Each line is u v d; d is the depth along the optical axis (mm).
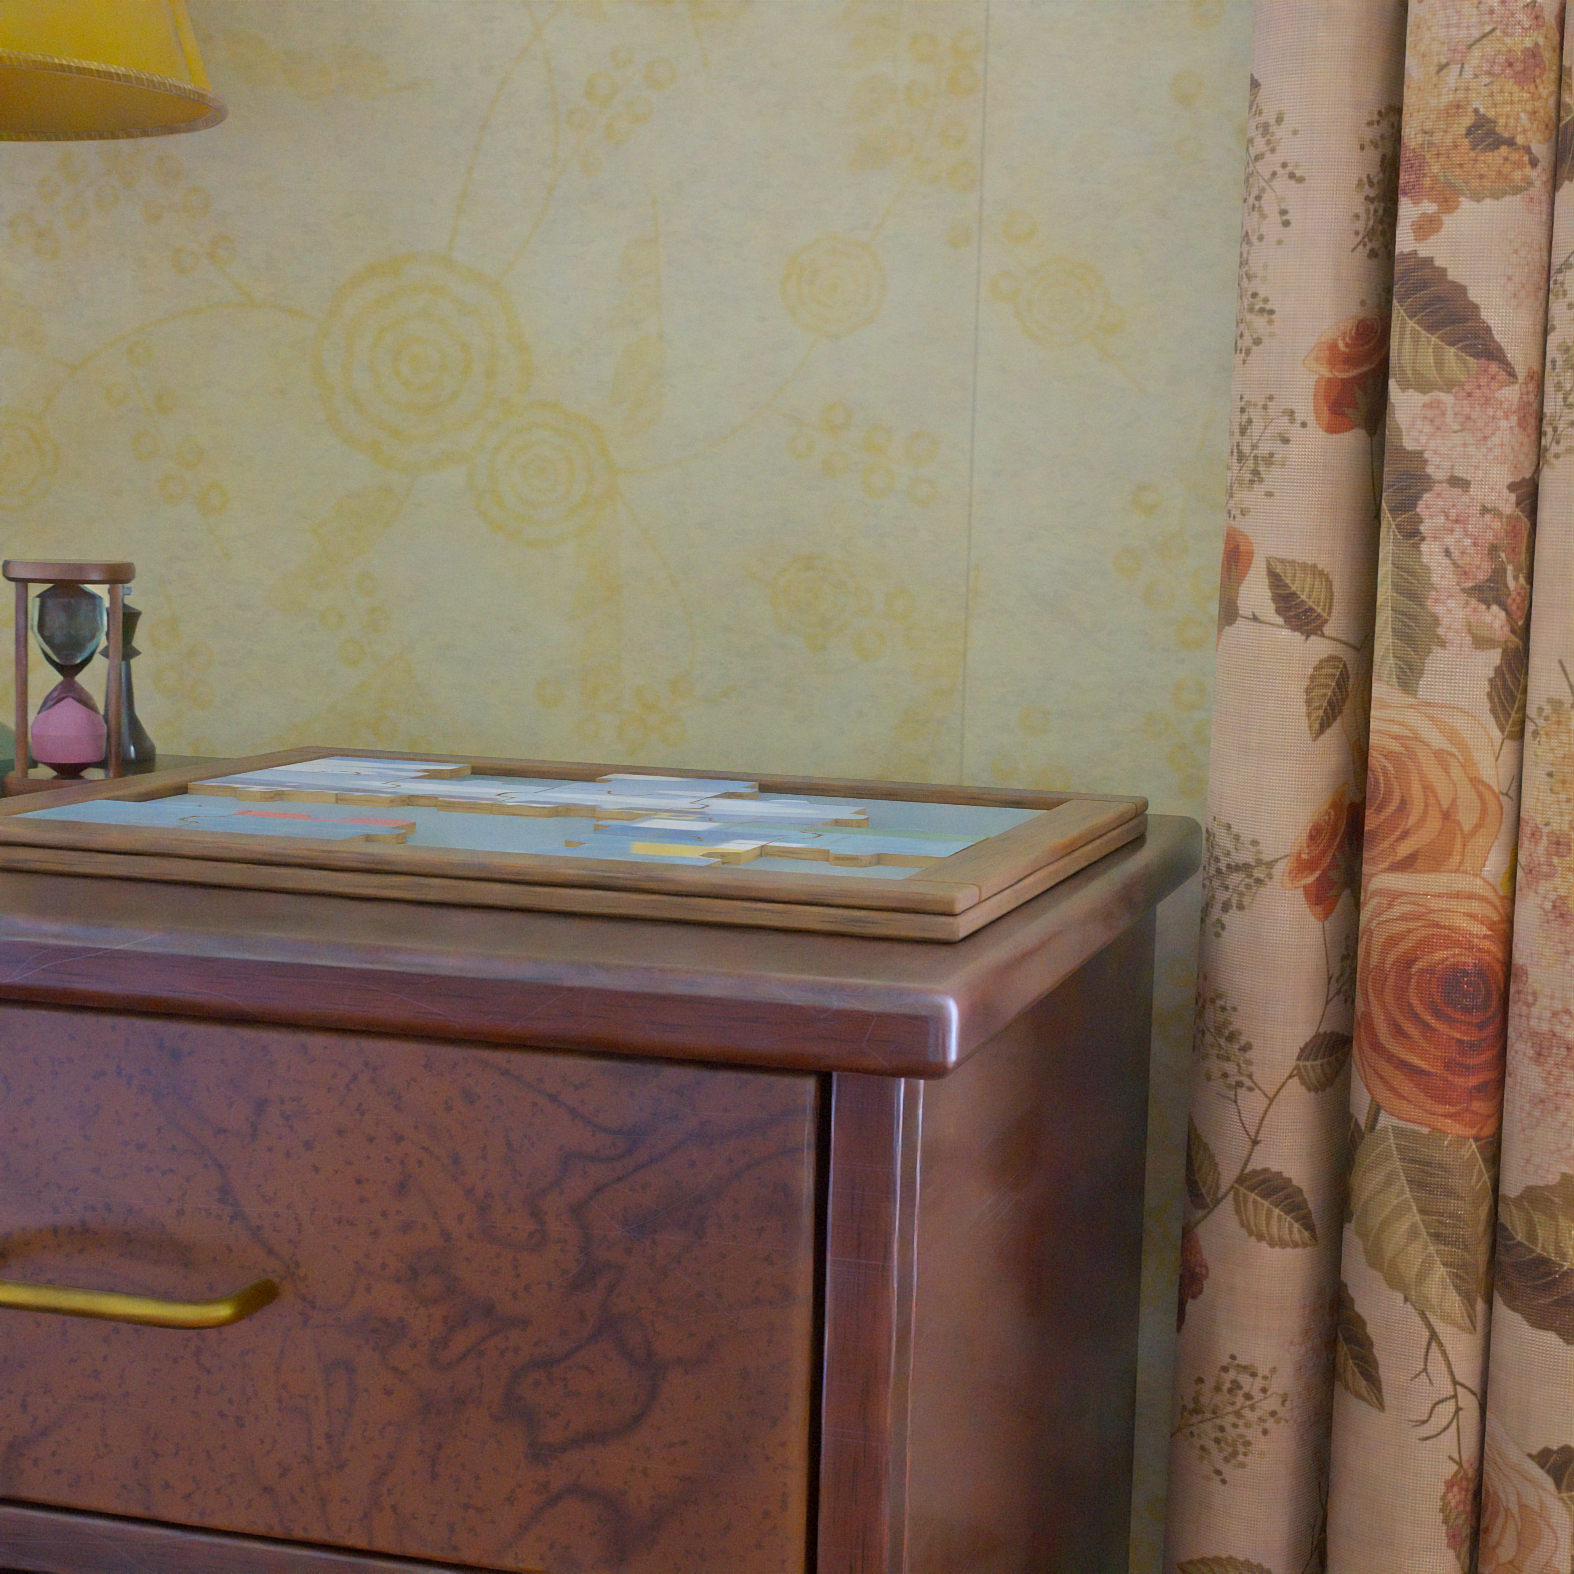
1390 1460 1013
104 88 1260
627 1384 785
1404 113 981
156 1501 831
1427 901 990
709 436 1223
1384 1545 1017
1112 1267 1100
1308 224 1004
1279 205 1012
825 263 1201
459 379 1253
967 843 929
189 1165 818
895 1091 757
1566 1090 974
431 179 1249
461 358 1252
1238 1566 1061
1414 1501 1010
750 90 1204
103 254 1297
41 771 1111
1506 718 979
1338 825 1033
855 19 1188
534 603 1253
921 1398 799
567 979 760
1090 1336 1061
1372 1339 1014
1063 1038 975
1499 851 984
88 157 1295
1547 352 965
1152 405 1168
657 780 1095
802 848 907
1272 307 1016
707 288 1217
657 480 1232
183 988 793
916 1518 802
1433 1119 995
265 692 1294
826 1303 769
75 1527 842
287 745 1294
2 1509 849
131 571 1095
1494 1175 1003
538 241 1237
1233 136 1149
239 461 1287
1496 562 971
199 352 1288
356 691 1281
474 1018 768
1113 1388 1119
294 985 783
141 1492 832
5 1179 836
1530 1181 984
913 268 1191
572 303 1235
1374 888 1004
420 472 1263
